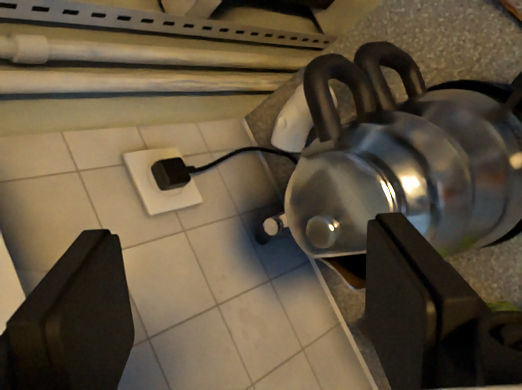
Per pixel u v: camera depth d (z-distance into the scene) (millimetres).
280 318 622
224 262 602
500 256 537
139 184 556
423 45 549
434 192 322
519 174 412
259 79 774
